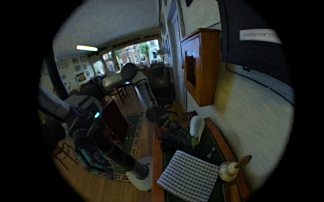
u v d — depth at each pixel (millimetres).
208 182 166
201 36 264
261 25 51
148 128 1633
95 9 1178
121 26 3270
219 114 397
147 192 666
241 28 96
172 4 695
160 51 3796
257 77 155
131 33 4892
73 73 3948
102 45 5124
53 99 84
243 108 230
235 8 79
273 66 63
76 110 137
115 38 4826
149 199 587
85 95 267
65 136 161
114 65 6258
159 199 171
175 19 1012
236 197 95
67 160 844
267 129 129
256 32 69
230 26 121
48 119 106
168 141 371
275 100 105
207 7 235
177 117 1793
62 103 109
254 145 170
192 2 317
